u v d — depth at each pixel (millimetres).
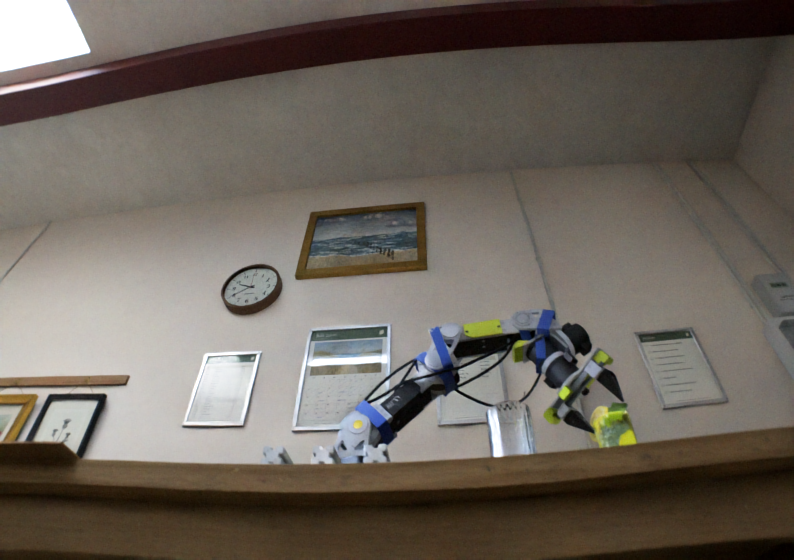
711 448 548
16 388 1827
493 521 566
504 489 566
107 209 2774
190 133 2440
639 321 1718
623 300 1803
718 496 541
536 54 2137
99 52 2124
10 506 638
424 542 558
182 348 1893
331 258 2176
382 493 576
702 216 2117
